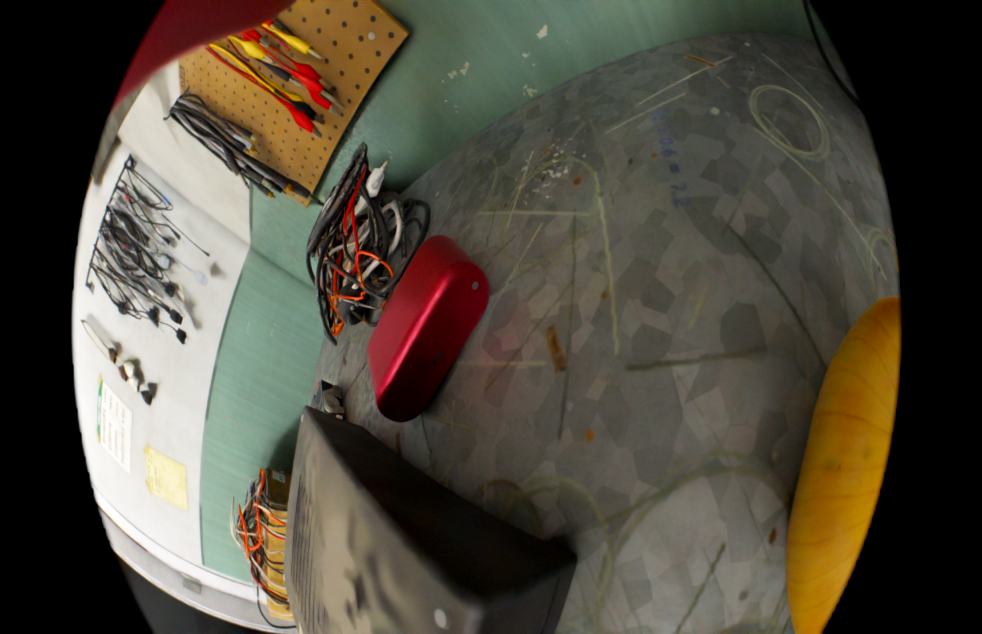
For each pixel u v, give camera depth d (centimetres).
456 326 16.0
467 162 26.8
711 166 9.4
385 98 25.5
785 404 5.0
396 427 20.0
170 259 42.1
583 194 14.9
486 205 21.4
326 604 7.9
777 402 5.3
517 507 11.5
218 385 58.4
